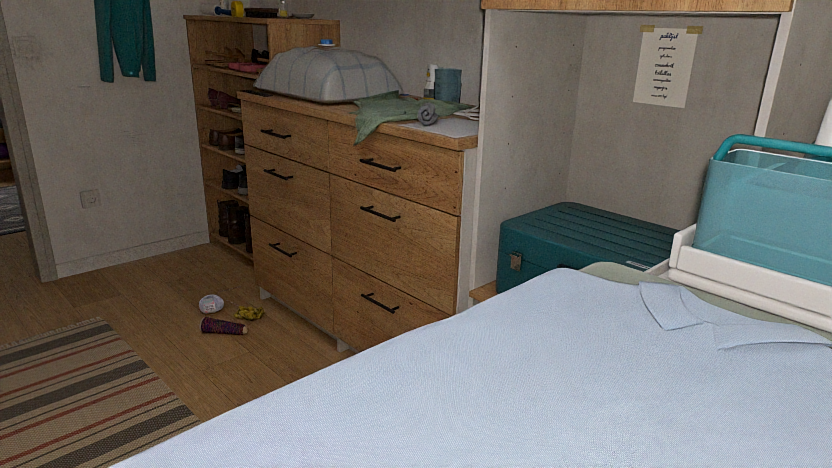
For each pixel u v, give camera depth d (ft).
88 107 8.862
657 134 5.406
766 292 2.348
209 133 9.947
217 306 8.181
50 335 7.584
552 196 6.093
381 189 5.940
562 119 5.841
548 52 5.393
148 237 10.003
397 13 7.557
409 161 5.536
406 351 1.871
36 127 8.478
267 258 8.126
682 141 5.256
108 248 9.604
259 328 7.902
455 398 1.682
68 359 7.077
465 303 5.664
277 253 7.879
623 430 1.569
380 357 1.835
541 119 5.597
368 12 7.957
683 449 1.505
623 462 1.455
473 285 5.568
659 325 2.114
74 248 9.252
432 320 5.808
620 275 2.557
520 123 5.389
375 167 5.932
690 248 2.541
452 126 5.543
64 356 7.136
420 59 7.438
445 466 1.426
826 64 3.971
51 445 5.693
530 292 2.271
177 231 10.325
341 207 6.532
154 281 9.189
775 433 1.569
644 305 2.255
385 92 7.042
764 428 1.590
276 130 7.189
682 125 5.225
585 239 4.928
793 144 2.257
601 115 5.770
